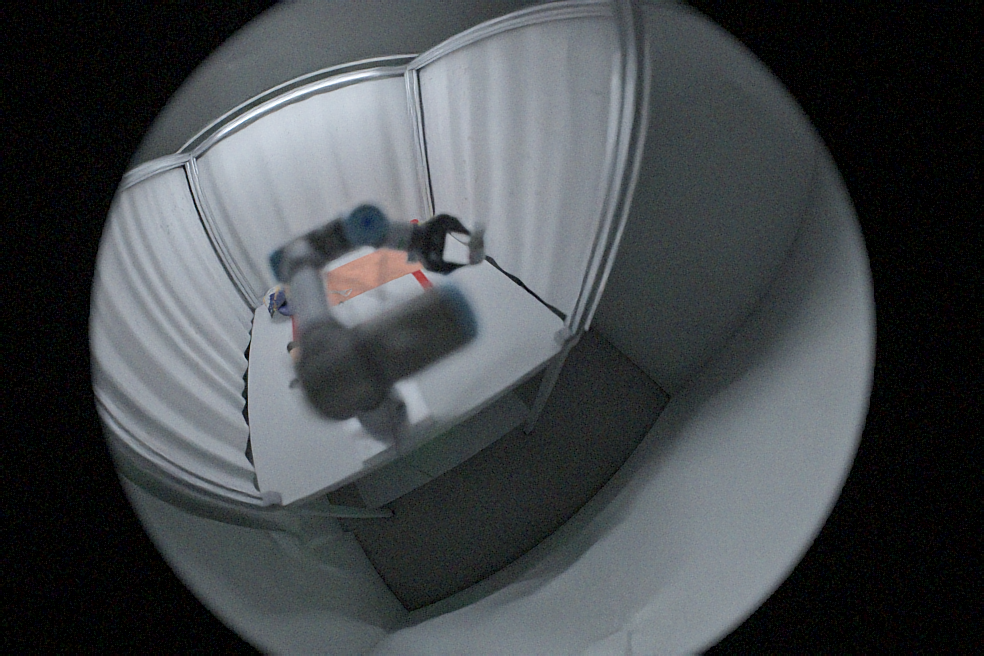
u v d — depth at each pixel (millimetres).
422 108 707
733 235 670
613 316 1652
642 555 302
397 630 397
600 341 1802
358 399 175
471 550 928
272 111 375
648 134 752
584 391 1534
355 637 238
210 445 273
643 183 964
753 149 320
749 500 155
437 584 779
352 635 240
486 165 657
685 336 1179
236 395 481
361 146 726
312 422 501
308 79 392
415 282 840
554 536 902
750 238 588
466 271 870
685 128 565
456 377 590
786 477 97
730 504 198
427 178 962
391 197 976
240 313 667
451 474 1224
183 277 324
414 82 587
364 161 781
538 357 621
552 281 683
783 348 307
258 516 456
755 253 593
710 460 398
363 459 444
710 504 258
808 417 109
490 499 1125
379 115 667
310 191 728
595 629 147
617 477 1055
